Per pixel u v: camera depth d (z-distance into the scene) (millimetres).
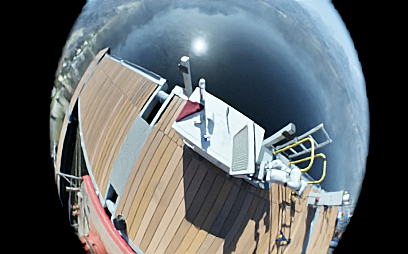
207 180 1329
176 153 1422
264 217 1136
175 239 964
